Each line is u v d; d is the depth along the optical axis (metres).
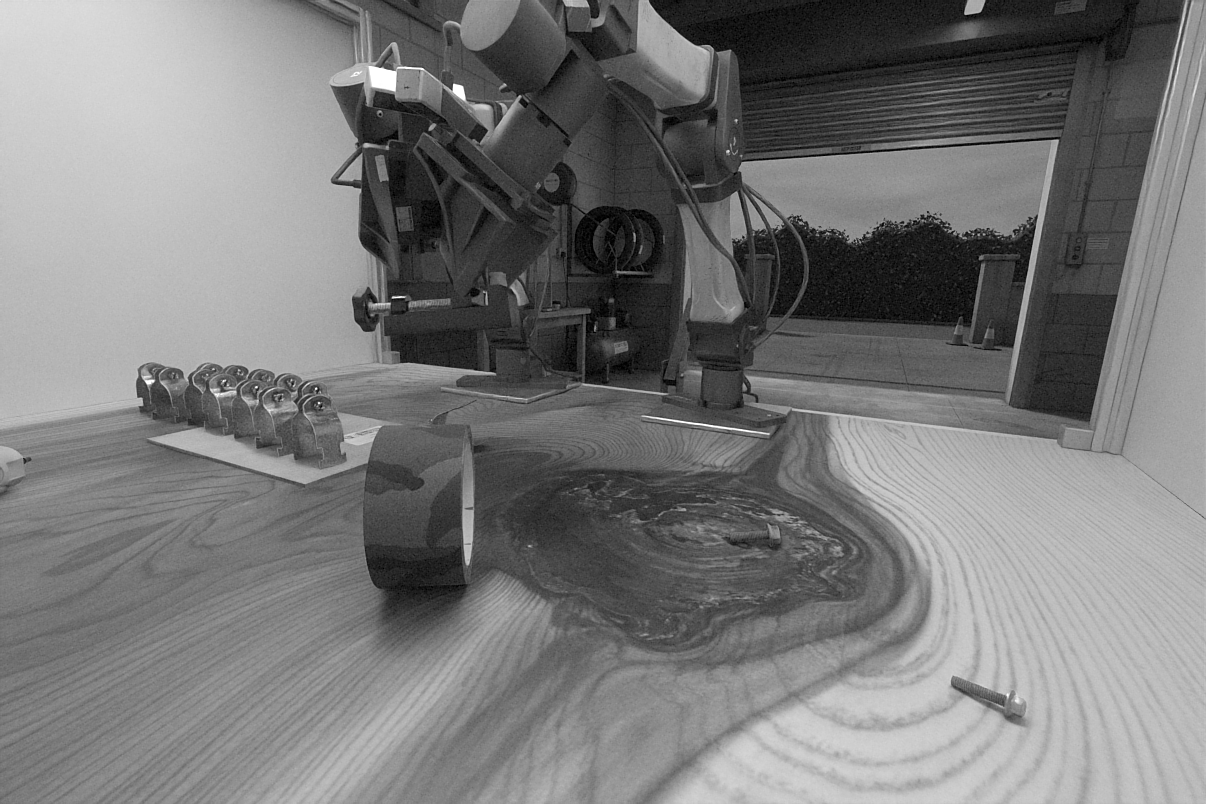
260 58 1.010
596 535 0.458
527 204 0.461
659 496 0.542
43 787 0.227
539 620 0.343
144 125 0.870
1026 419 4.088
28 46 0.748
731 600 0.369
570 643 0.322
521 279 0.942
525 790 0.230
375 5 2.958
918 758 0.249
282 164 1.069
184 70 0.909
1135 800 0.231
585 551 0.431
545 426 0.786
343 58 1.154
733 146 0.655
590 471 0.608
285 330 1.113
